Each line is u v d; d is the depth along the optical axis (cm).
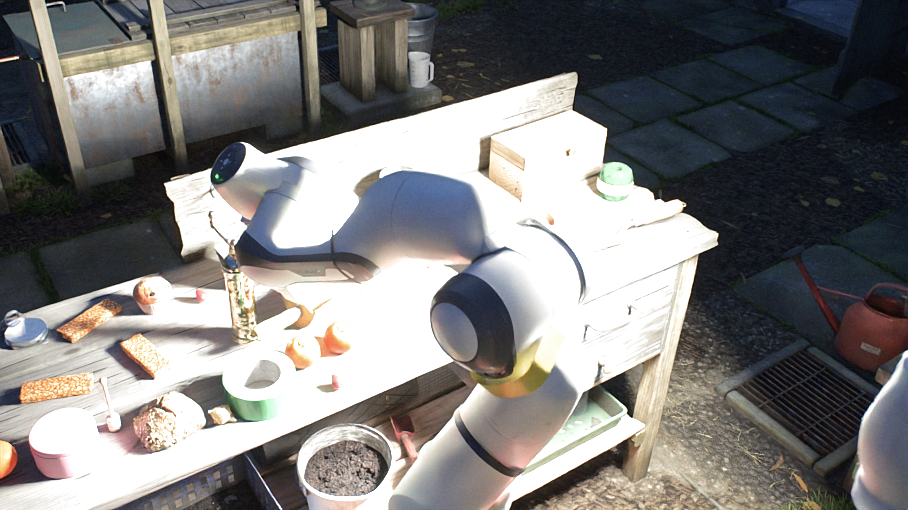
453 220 94.1
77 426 137.4
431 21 473.2
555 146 206.2
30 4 306.3
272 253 113.6
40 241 332.8
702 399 270.9
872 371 282.6
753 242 344.6
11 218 345.4
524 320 90.8
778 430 256.9
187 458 140.1
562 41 517.7
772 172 392.0
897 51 498.7
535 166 204.6
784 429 257.2
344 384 155.1
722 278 324.1
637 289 192.4
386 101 426.9
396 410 230.3
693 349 290.5
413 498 108.0
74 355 160.0
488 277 90.9
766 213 362.9
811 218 360.0
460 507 107.3
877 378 219.4
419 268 184.9
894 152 410.9
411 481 109.8
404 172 102.7
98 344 162.4
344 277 108.4
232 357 160.2
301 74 394.1
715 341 294.1
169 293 168.8
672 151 405.8
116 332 165.2
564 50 506.0
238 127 389.2
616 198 207.8
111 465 138.5
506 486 108.0
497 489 107.3
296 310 164.3
